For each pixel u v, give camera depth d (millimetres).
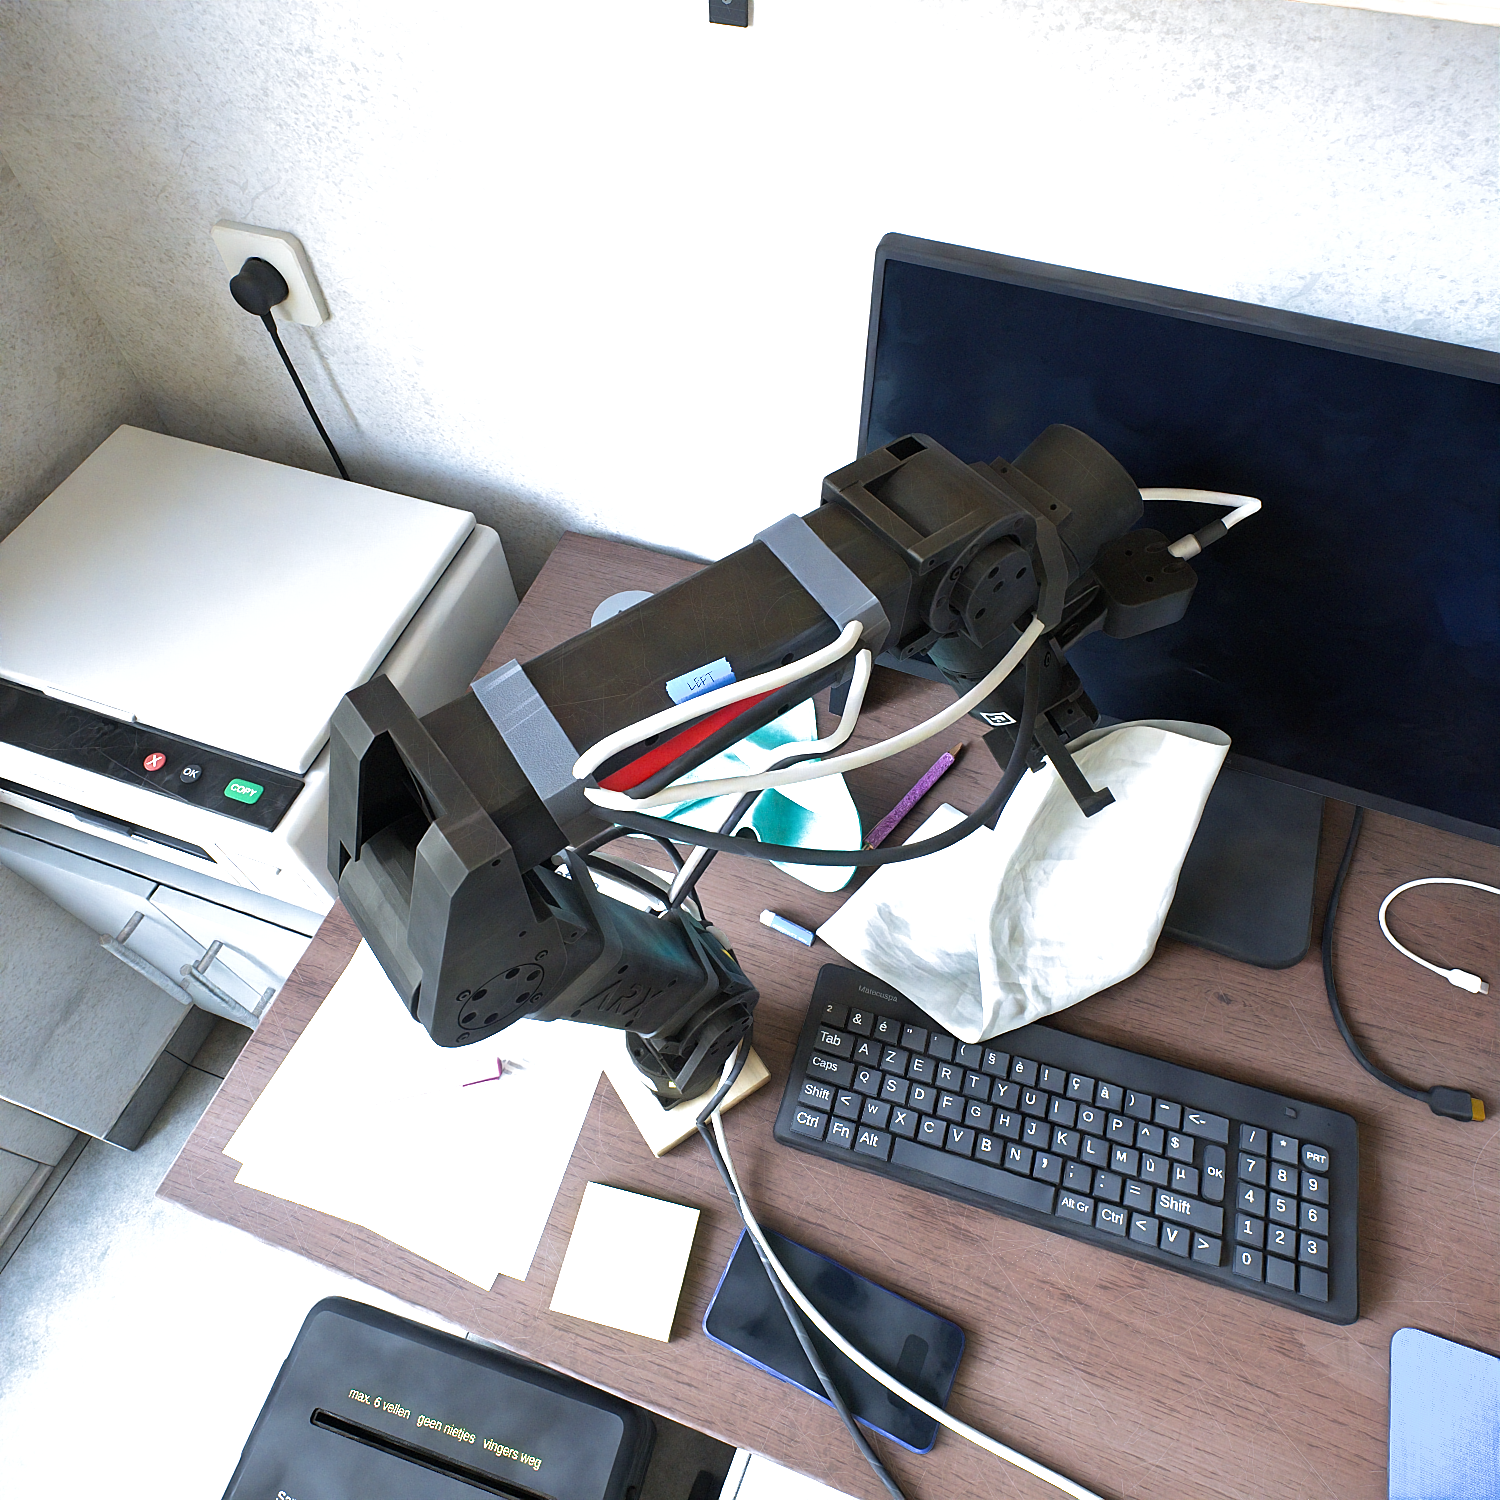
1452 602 543
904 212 666
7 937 1124
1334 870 797
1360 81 531
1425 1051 720
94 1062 1302
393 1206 675
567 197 740
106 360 1045
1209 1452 596
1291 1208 647
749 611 375
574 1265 647
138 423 1102
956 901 784
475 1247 660
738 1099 699
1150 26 542
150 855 980
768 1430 606
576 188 732
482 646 1012
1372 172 561
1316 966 755
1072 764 536
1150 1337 628
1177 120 572
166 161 838
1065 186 620
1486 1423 599
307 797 817
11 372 954
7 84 830
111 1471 1213
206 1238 1349
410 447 1025
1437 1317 632
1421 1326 629
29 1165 1369
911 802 826
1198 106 564
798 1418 609
